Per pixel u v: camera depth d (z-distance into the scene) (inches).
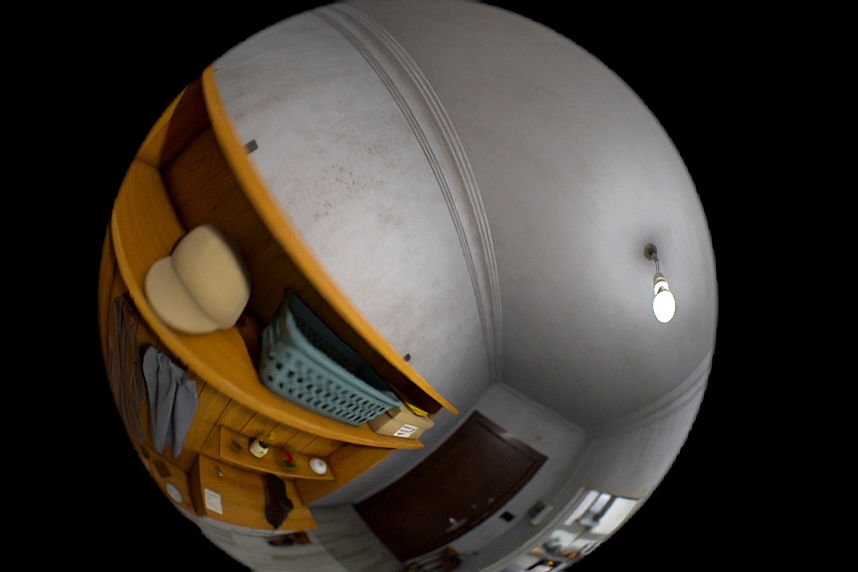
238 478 9.39
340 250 17.44
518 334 37.48
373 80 9.39
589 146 5.33
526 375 46.62
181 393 4.95
